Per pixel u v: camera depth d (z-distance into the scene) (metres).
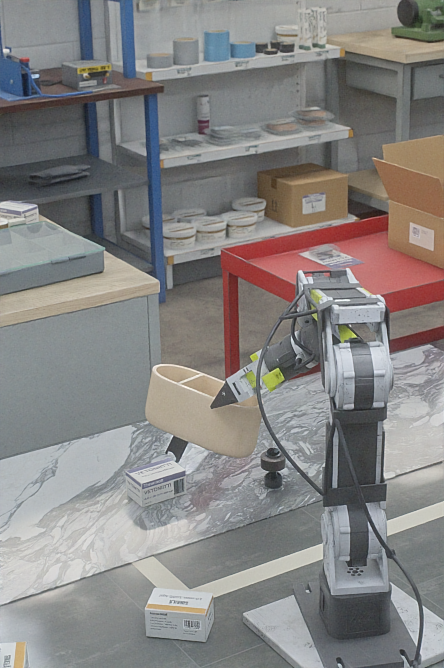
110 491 2.196
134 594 1.902
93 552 2.011
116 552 2.010
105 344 2.498
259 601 1.877
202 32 5.711
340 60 6.200
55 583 1.930
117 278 2.538
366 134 6.413
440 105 6.605
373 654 1.709
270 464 2.168
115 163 5.695
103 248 2.556
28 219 2.864
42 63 5.417
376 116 6.413
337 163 6.277
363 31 6.220
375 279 3.005
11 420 2.440
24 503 2.164
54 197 4.983
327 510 1.718
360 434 1.679
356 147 6.405
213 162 5.940
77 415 2.513
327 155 6.269
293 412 2.477
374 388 1.614
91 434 2.412
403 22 5.983
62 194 4.999
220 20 5.740
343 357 1.617
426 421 2.426
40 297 2.444
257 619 1.808
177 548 2.021
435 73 5.740
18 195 4.999
